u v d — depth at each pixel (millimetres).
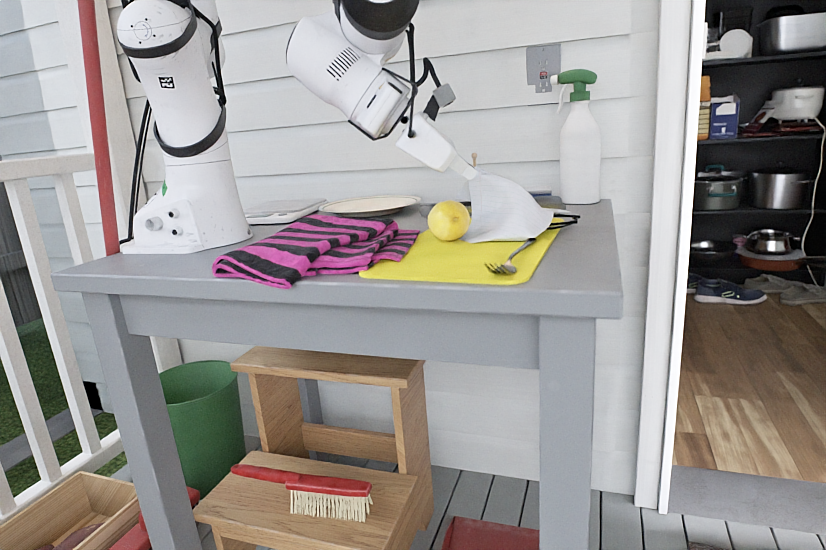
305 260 641
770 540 1070
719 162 2709
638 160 1025
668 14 903
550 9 996
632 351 1139
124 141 1387
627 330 1130
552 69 1025
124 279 730
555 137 1061
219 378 1480
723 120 2431
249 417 1603
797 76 2485
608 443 1216
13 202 1164
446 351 638
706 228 2822
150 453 872
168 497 911
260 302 715
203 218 854
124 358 820
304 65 696
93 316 814
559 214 770
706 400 1608
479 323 612
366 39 678
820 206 2448
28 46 1472
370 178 1230
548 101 1043
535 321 588
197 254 830
